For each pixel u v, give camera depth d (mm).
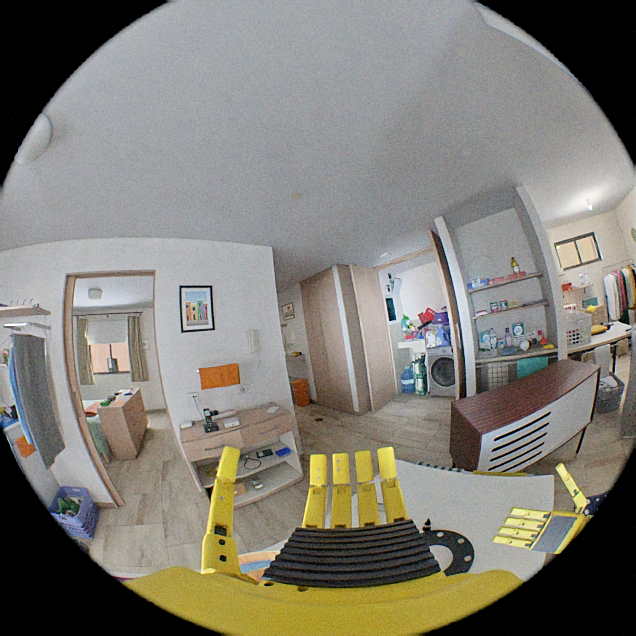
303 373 3837
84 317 2195
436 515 321
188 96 372
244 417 1371
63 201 376
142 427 1898
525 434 584
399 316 3787
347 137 816
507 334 1624
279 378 1846
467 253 1971
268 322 1895
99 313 2554
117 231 974
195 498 985
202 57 219
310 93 527
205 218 1295
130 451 1254
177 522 626
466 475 442
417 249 2766
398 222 1880
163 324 1264
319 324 3388
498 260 1675
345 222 1794
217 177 931
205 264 1579
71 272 710
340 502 102
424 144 839
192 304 1445
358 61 363
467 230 1930
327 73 427
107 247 969
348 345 2888
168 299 1322
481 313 1679
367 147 895
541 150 527
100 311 2578
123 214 854
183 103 394
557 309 903
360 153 943
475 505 286
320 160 980
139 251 1180
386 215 1724
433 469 557
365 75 434
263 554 140
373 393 2769
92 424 998
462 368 1949
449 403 2341
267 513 959
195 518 741
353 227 1914
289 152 881
